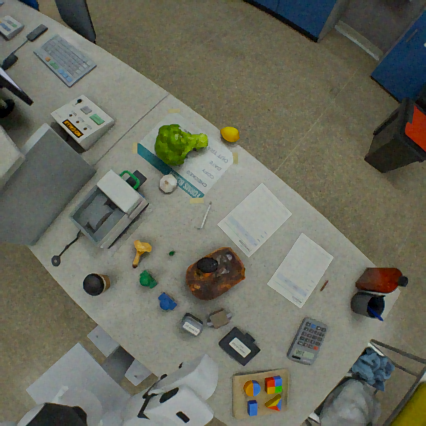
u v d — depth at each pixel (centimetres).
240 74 179.0
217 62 180.7
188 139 78.8
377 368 113.8
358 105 179.0
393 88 173.9
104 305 75.3
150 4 194.7
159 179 83.9
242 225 81.7
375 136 169.0
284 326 75.9
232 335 73.5
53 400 63.0
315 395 71.0
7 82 60.6
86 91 90.1
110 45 182.5
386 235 158.7
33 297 142.3
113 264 78.0
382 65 165.1
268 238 81.4
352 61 189.2
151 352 73.0
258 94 175.8
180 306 76.3
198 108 171.6
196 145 81.5
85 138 79.5
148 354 72.8
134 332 74.0
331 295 78.2
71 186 76.4
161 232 80.6
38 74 91.9
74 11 89.6
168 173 84.4
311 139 170.3
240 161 86.1
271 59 183.7
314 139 170.4
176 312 75.9
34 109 88.2
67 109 82.4
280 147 167.9
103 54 94.2
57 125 86.9
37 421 19.4
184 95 173.4
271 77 179.7
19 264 146.0
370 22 168.2
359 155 169.8
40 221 73.2
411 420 60.2
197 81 176.3
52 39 94.6
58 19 190.7
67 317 141.2
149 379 135.9
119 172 83.9
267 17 195.1
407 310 148.3
